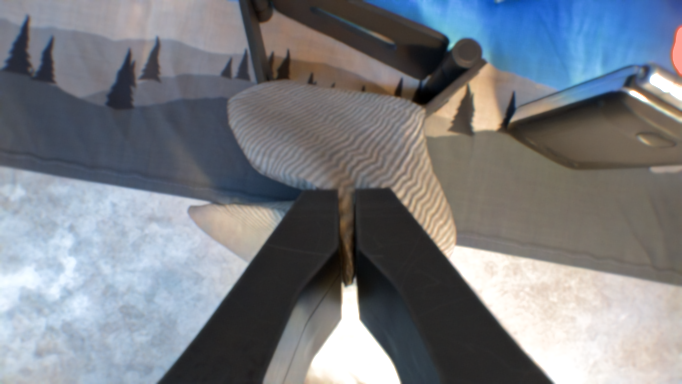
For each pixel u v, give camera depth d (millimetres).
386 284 83
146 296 233
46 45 226
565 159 229
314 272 83
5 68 225
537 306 252
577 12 251
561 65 250
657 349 258
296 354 82
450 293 78
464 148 246
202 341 71
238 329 73
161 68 231
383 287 84
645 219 255
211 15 233
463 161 246
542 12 249
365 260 87
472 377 65
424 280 80
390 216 95
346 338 242
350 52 240
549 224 250
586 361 254
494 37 247
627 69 155
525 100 248
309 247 88
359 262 90
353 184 115
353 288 243
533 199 249
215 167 234
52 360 229
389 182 129
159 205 233
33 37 226
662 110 152
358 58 240
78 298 230
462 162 246
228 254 237
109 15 229
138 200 232
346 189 110
